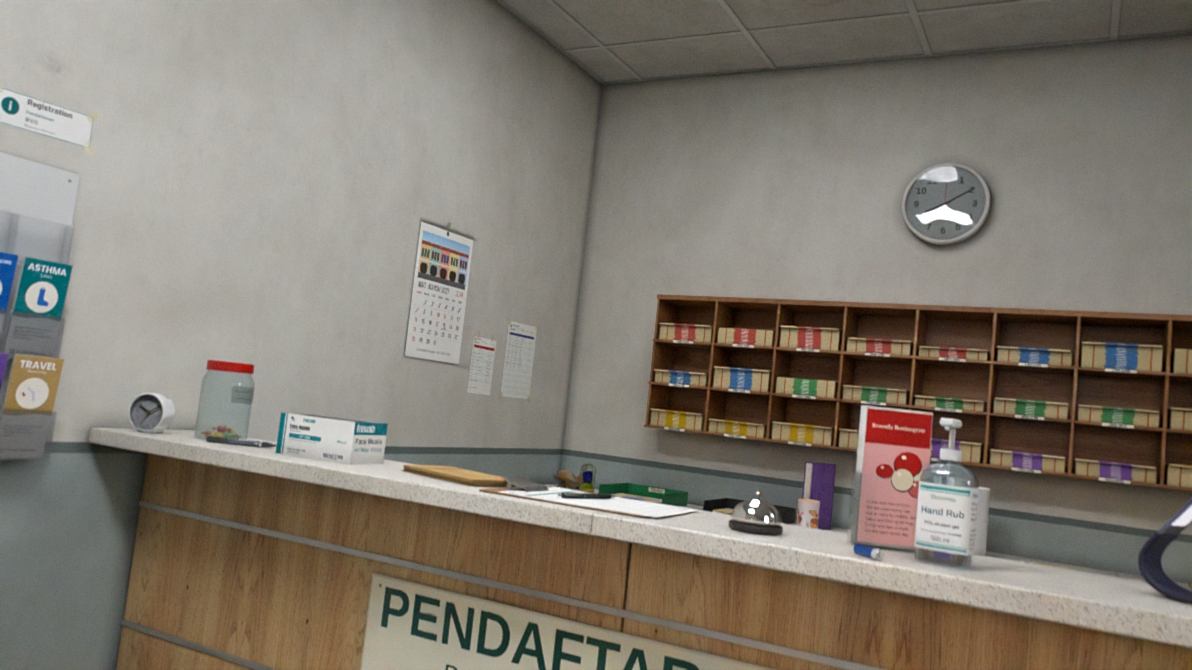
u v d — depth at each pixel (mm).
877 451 1392
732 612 1466
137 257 2142
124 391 2132
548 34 3603
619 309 3915
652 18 3354
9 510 1918
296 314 2582
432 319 3114
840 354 3272
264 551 1967
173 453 1914
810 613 1409
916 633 1334
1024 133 3236
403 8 2905
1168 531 1202
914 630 1336
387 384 2936
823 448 3433
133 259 2133
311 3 2568
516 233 3548
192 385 2293
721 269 3716
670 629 1512
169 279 2219
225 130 2338
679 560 1519
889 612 1355
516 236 3549
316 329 2652
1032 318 3049
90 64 2018
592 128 4037
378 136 2836
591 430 3907
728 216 3729
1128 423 2801
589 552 1600
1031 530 3073
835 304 3263
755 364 3583
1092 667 1226
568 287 3928
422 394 3096
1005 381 3153
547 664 1605
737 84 3783
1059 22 3052
